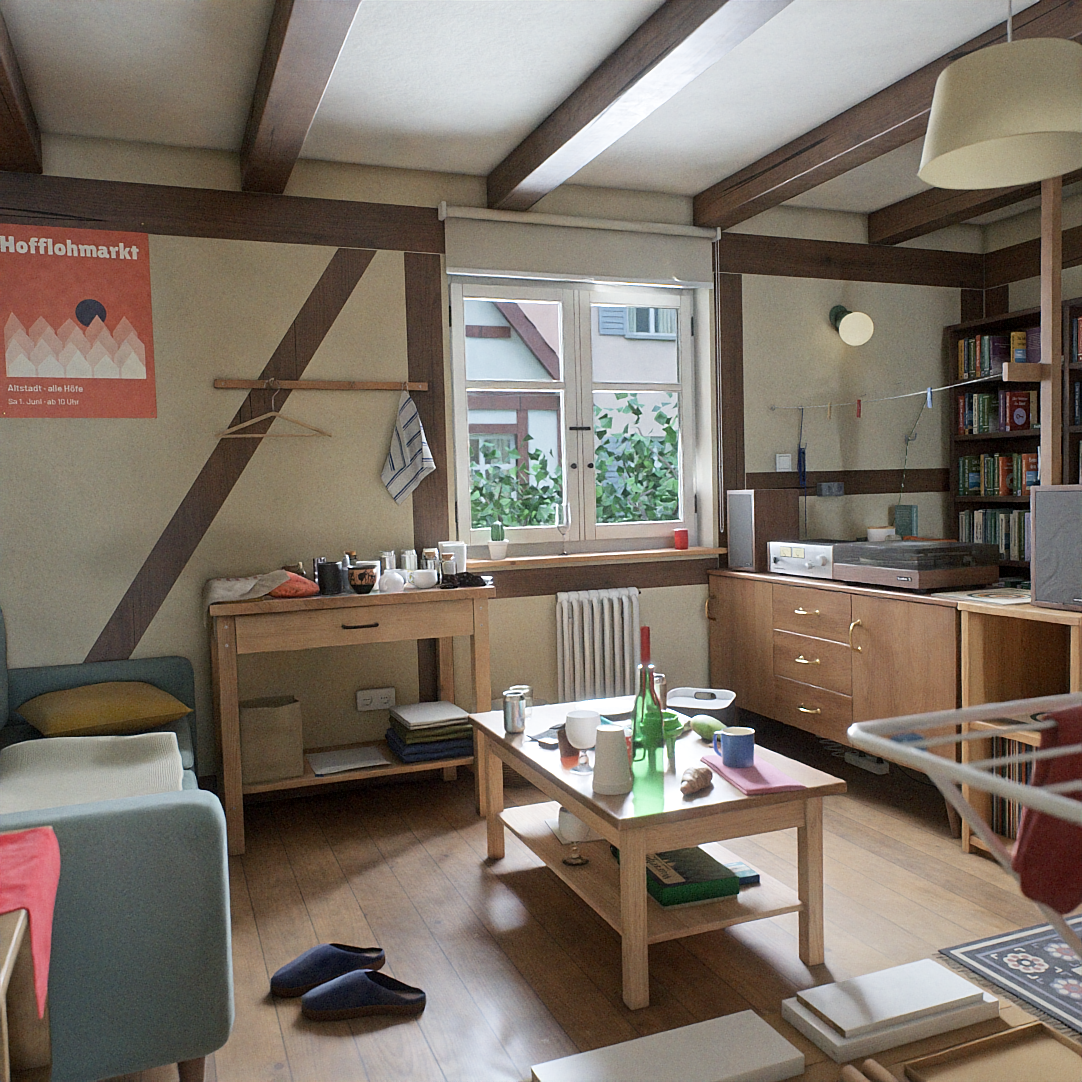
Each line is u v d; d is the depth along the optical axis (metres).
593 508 4.275
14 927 1.242
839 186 4.194
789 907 2.334
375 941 2.531
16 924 1.251
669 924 2.254
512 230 3.966
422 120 3.324
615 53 2.824
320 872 3.004
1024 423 4.520
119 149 3.435
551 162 3.367
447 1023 2.132
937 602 3.080
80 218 3.397
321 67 2.570
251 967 2.409
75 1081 1.728
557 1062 1.905
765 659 3.986
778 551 3.982
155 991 1.763
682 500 4.442
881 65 2.981
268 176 3.434
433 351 3.882
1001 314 4.450
